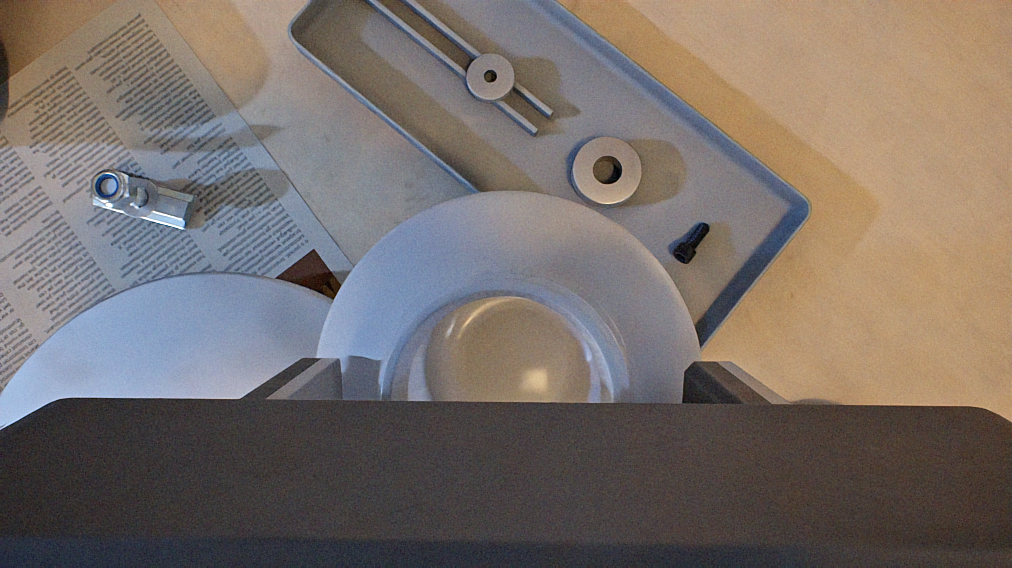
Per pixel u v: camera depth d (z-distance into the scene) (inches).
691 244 12.35
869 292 12.65
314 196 12.99
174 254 12.94
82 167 13.11
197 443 2.06
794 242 12.75
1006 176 12.78
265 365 11.15
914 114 12.90
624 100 12.91
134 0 13.36
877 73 12.98
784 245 12.04
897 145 12.86
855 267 12.70
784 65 13.02
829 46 13.04
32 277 12.96
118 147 13.13
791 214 12.64
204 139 13.11
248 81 13.20
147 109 13.18
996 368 12.50
